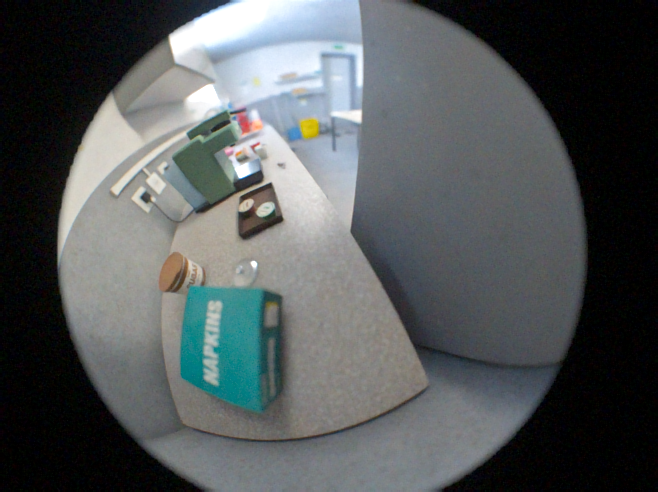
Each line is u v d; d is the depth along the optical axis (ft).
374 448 0.207
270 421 0.391
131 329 0.368
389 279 1.119
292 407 0.440
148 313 0.598
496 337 0.236
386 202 0.766
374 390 0.453
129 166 0.461
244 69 3.556
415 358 0.495
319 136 9.018
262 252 0.886
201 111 2.017
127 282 0.471
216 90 3.045
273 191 1.177
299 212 1.017
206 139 0.703
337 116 4.898
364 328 0.612
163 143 0.952
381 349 0.550
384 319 0.619
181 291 0.627
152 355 0.447
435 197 0.428
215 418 0.353
